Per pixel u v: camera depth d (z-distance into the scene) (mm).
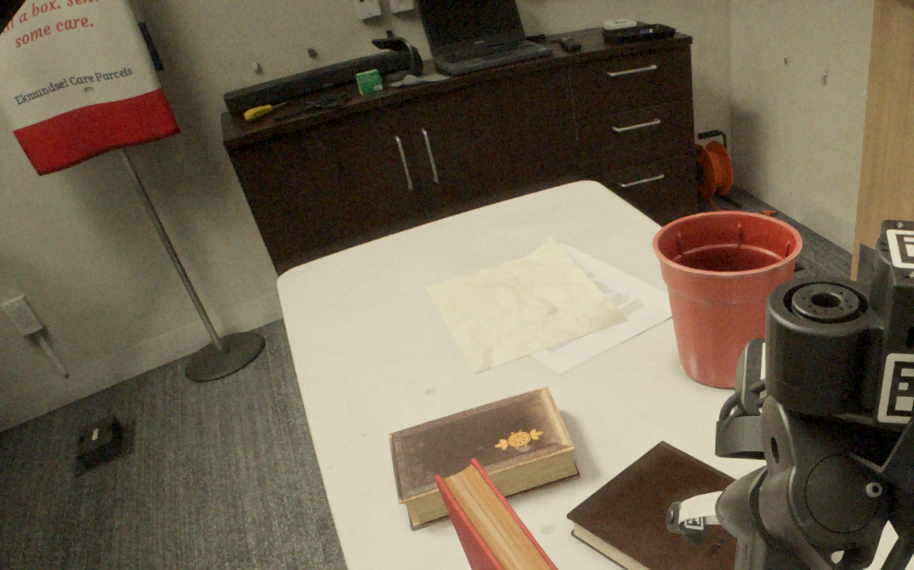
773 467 317
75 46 1479
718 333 786
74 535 1712
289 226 1926
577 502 726
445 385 865
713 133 2748
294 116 1767
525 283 1031
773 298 261
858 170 2426
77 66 1511
